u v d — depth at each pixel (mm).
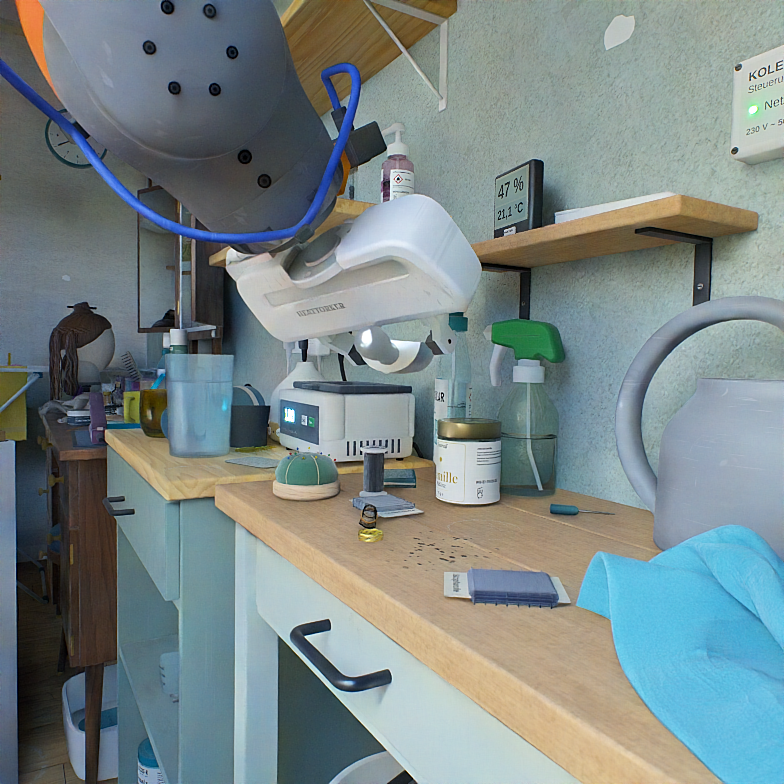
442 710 396
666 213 506
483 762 362
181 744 786
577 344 731
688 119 609
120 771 1285
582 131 722
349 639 506
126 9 280
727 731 245
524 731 289
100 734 1387
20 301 2853
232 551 805
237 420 1043
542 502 670
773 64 505
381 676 446
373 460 669
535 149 787
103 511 1327
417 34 986
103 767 1395
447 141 946
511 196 736
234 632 812
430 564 459
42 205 2877
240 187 376
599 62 700
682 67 613
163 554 778
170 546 772
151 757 1199
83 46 287
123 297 3068
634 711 269
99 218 2997
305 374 1098
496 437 646
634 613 325
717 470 444
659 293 638
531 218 705
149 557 860
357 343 411
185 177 370
